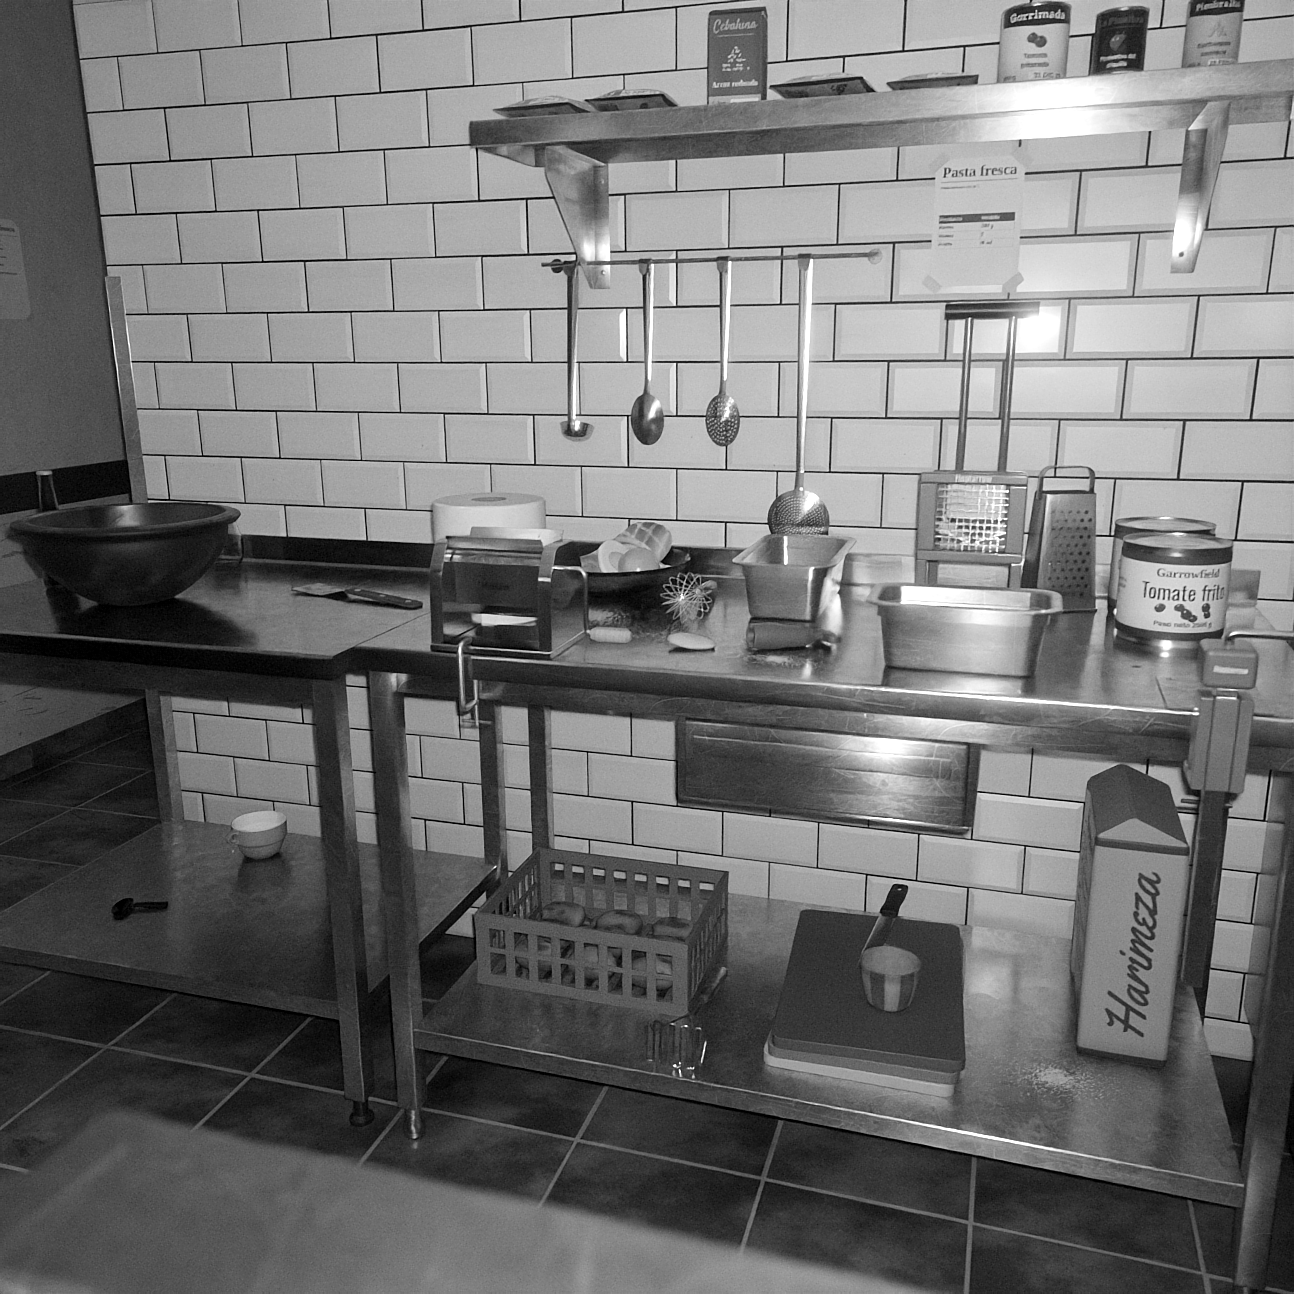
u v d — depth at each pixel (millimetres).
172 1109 2169
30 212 3781
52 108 3841
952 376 2140
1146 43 1811
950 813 1650
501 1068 2275
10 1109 2178
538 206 2295
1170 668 1674
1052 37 1788
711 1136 2077
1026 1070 1892
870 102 1813
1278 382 1988
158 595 2196
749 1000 2094
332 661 1858
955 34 2008
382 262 2423
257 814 2712
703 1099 1872
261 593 2326
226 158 2475
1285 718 1458
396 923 1969
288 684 1946
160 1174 276
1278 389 1991
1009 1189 1947
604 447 2373
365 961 2063
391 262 2420
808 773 1700
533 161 2265
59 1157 282
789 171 2141
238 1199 268
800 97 1891
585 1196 1936
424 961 2669
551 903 2341
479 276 2368
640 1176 1980
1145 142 1965
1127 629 1824
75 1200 268
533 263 2325
